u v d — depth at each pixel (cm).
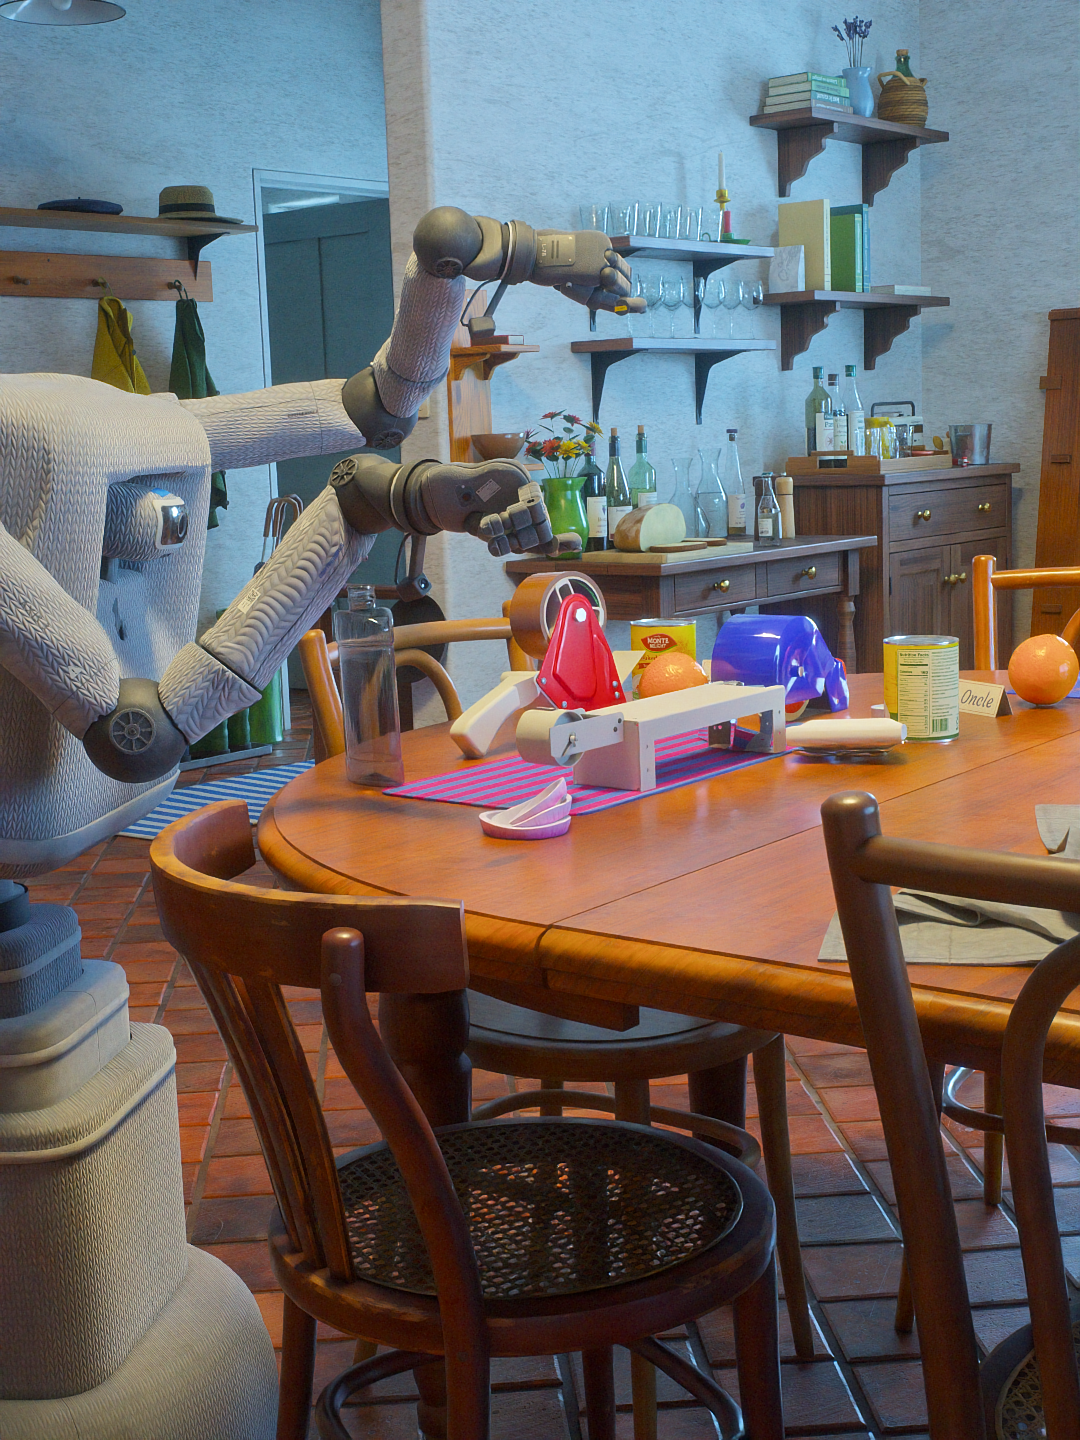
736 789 175.4
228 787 605.2
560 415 478.5
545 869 146.8
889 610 548.2
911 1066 107.4
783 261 553.3
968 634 586.3
